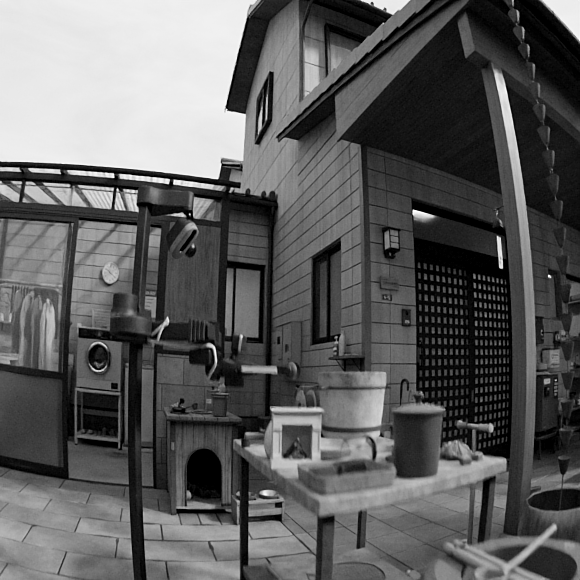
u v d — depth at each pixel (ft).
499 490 10.009
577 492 4.516
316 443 3.710
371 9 19.021
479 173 13.583
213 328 3.982
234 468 9.653
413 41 8.339
